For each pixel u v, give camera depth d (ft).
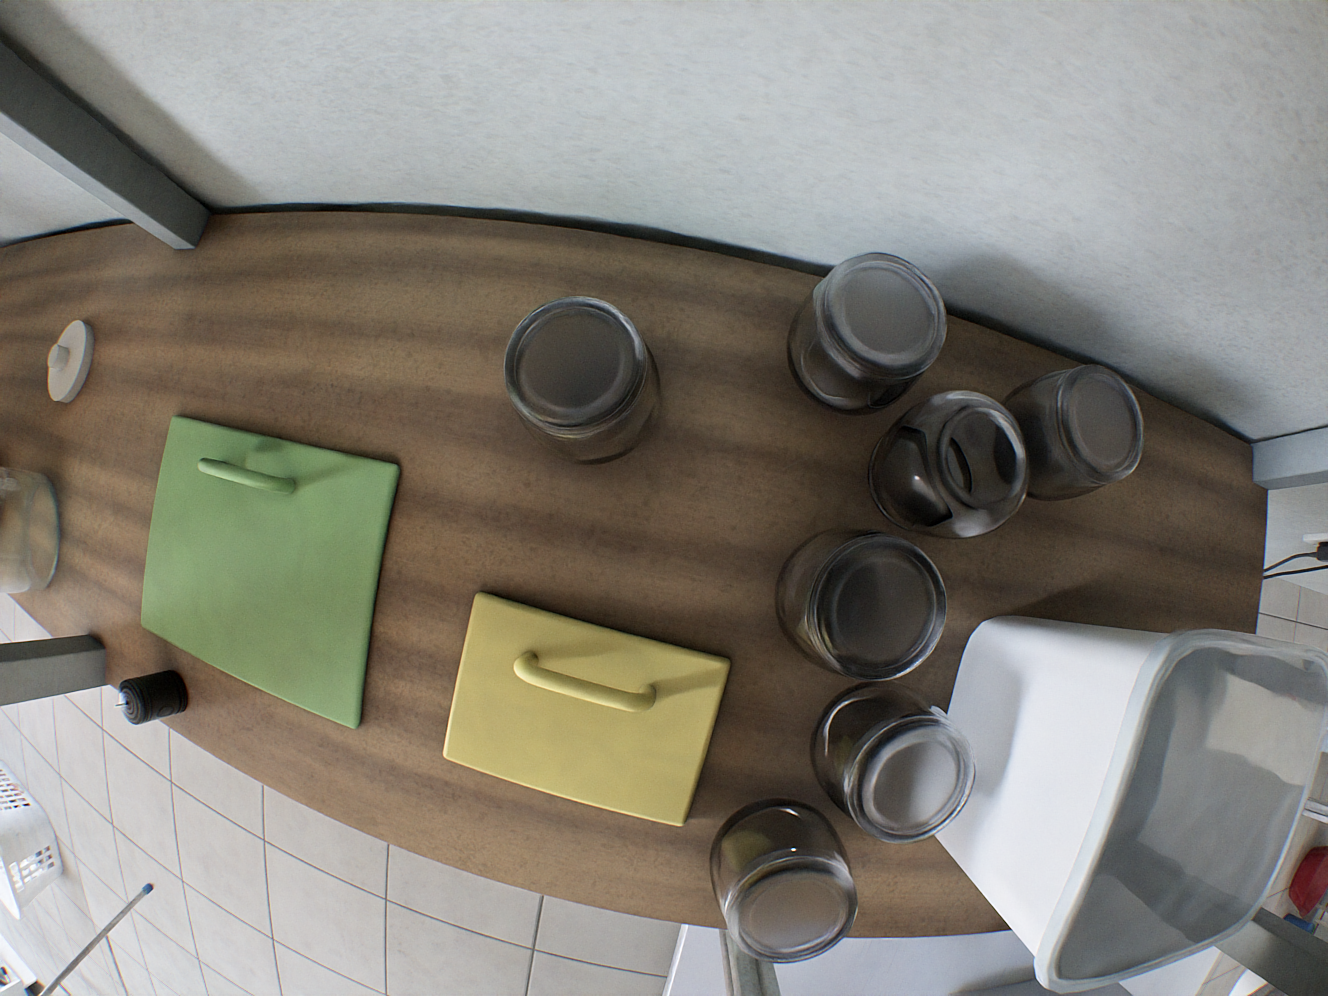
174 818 2.483
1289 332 0.618
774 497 1.022
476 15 0.546
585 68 0.650
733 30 0.541
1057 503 1.025
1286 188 0.368
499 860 0.947
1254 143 0.348
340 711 0.947
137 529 1.002
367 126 0.806
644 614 1.000
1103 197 0.605
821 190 0.841
